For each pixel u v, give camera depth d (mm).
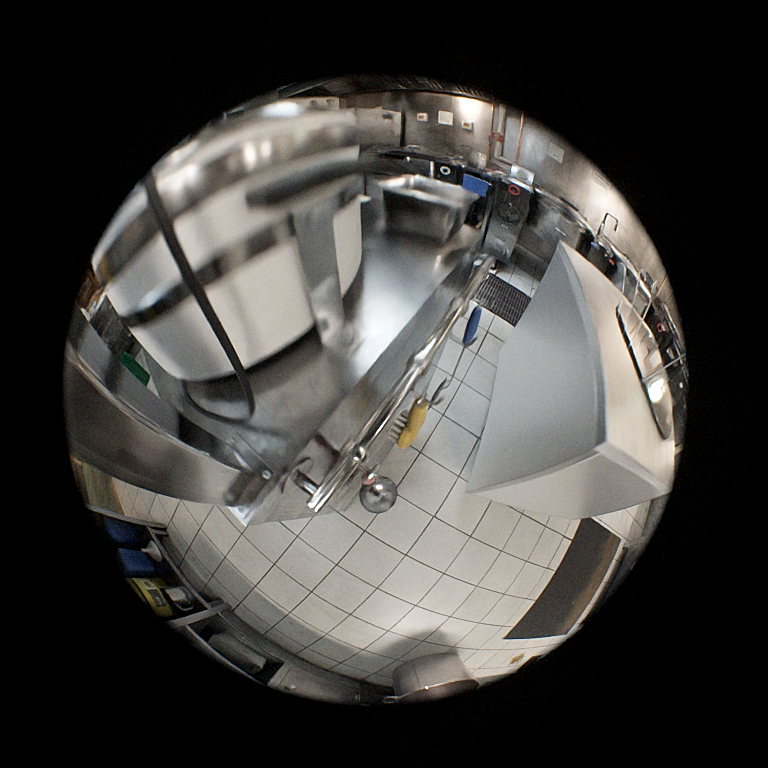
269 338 217
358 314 296
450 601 763
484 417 1186
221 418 228
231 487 175
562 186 868
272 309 194
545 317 656
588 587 526
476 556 874
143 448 75
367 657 569
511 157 989
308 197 135
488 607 708
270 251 147
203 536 861
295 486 244
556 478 425
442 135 1161
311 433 232
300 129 70
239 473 178
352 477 590
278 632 623
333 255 199
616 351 307
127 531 434
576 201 884
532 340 749
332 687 273
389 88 551
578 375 386
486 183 1039
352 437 366
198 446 127
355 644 630
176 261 69
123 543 359
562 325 513
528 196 931
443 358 1337
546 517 919
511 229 1284
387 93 693
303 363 266
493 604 713
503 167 1158
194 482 126
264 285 169
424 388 925
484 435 987
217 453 154
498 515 961
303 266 177
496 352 1364
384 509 753
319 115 67
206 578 725
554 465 381
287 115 53
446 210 306
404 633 673
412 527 961
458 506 997
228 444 214
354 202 197
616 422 238
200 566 758
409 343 359
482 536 920
